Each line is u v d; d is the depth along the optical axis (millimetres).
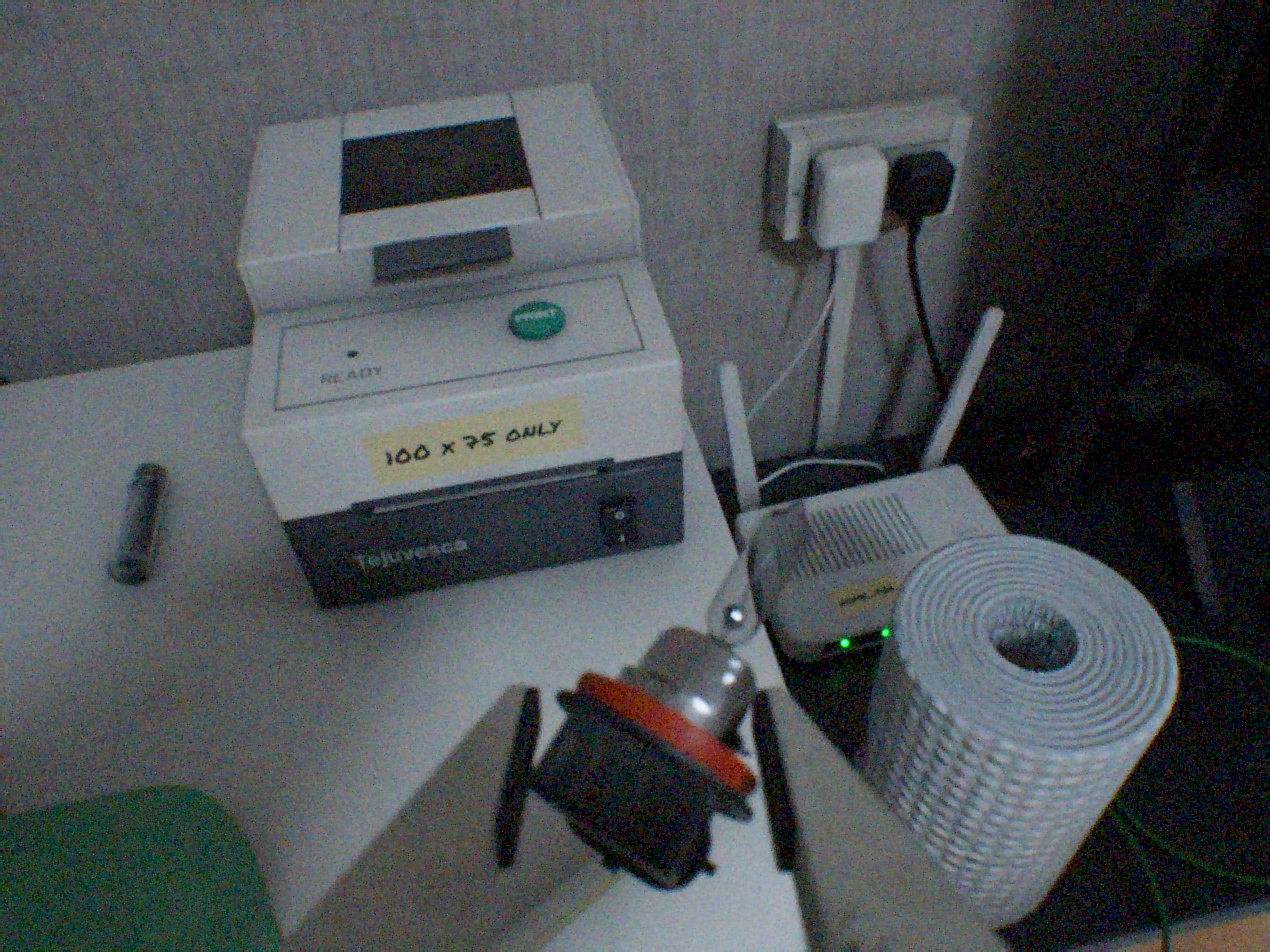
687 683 131
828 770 123
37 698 440
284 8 519
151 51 521
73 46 512
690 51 579
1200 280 545
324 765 408
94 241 589
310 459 393
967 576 458
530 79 572
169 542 503
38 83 521
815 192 606
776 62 594
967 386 698
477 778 122
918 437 811
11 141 539
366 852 108
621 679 135
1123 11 614
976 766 415
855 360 783
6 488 539
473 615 459
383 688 434
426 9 534
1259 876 545
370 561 442
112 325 632
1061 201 711
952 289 750
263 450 385
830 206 597
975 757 411
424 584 461
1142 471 662
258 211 447
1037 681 416
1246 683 632
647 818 122
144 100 538
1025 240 730
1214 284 549
